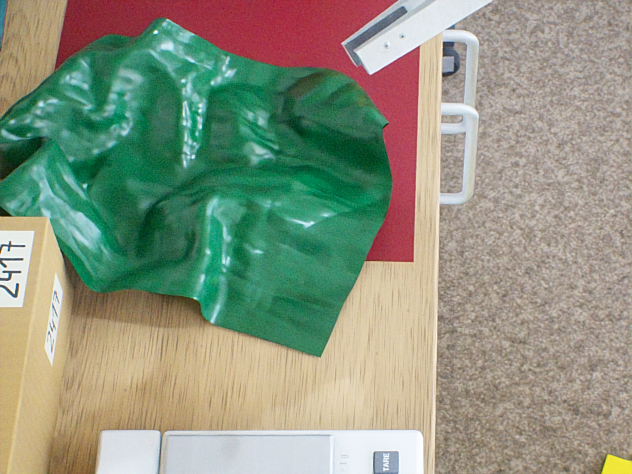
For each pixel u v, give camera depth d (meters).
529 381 1.817
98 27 1.152
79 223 1.021
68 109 1.073
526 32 2.113
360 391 0.981
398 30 0.643
